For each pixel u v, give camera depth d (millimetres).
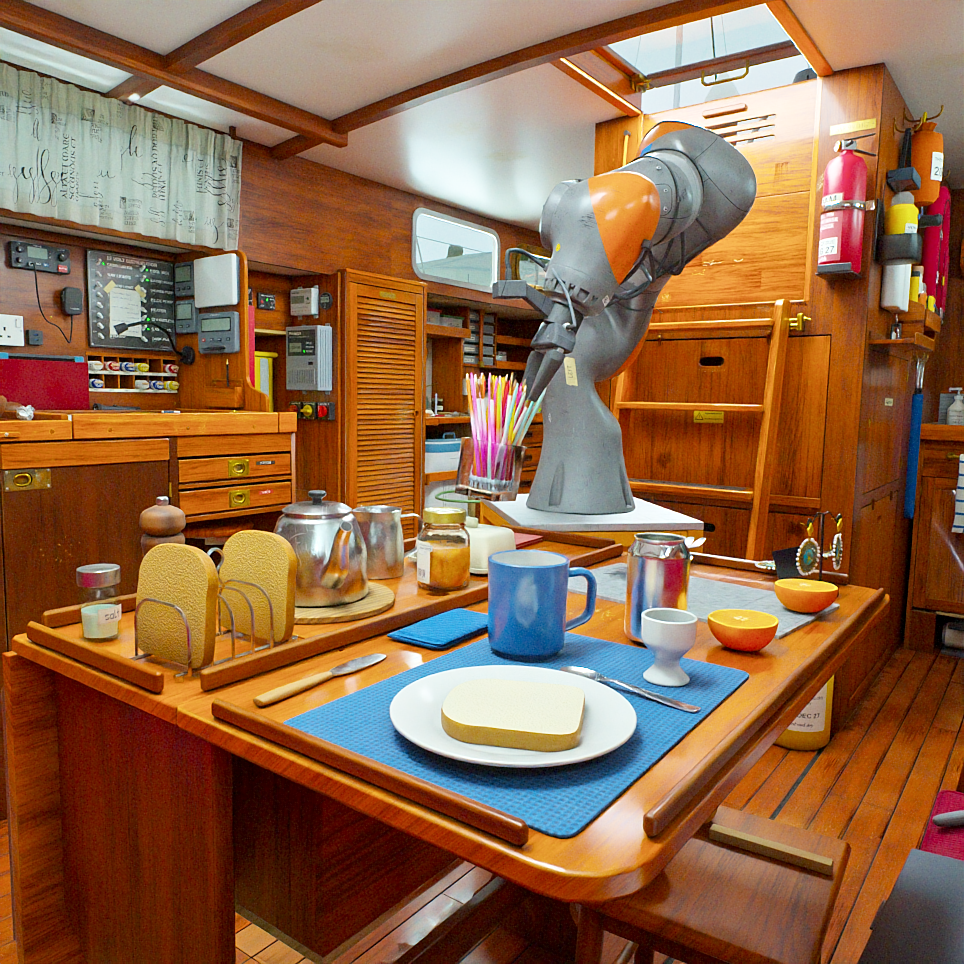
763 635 805
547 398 1682
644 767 556
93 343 2502
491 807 473
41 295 2379
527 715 591
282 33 2044
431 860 983
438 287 3582
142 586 758
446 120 2658
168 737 736
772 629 809
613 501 1656
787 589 951
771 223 2415
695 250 1434
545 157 3060
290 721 620
